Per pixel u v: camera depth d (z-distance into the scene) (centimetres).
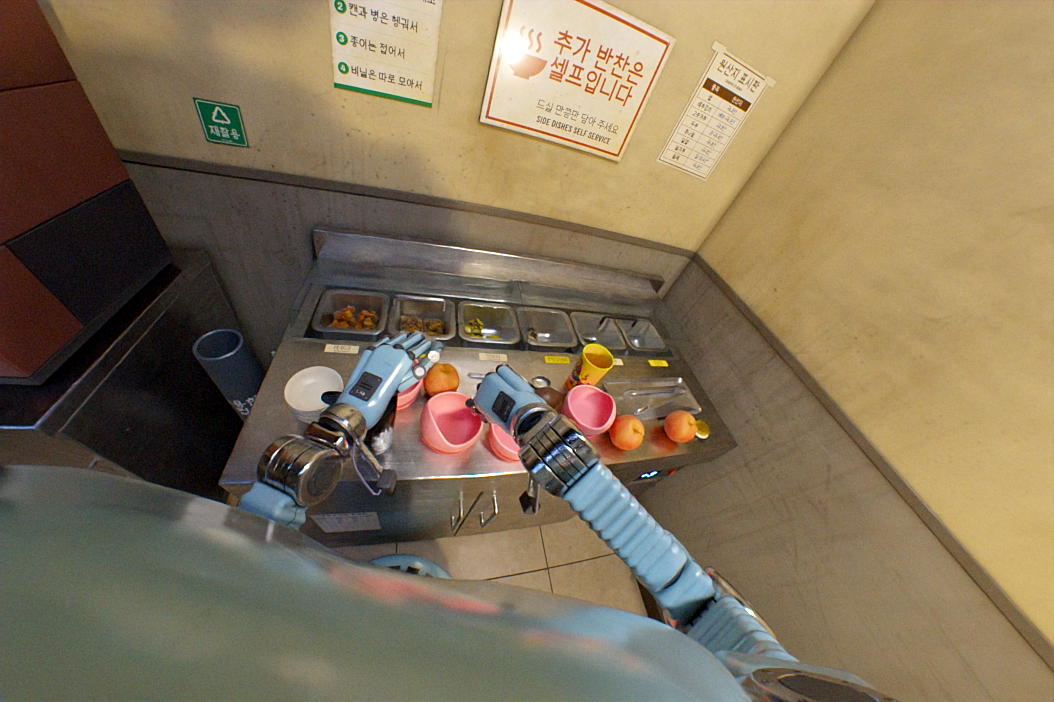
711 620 25.5
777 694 9.9
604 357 77.7
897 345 58.0
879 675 53.2
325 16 51.4
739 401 91.6
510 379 45.7
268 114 60.5
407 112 66.1
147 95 53.2
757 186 90.3
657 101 72.9
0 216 36.7
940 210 52.7
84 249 48.7
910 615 50.8
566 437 30.7
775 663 14.7
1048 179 41.0
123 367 55.2
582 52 62.5
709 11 60.3
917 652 49.1
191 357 74.9
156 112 55.4
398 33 55.4
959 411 48.9
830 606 62.7
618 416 76.9
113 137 56.4
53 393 44.1
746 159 88.2
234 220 74.5
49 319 44.0
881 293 61.1
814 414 71.6
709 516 96.3
